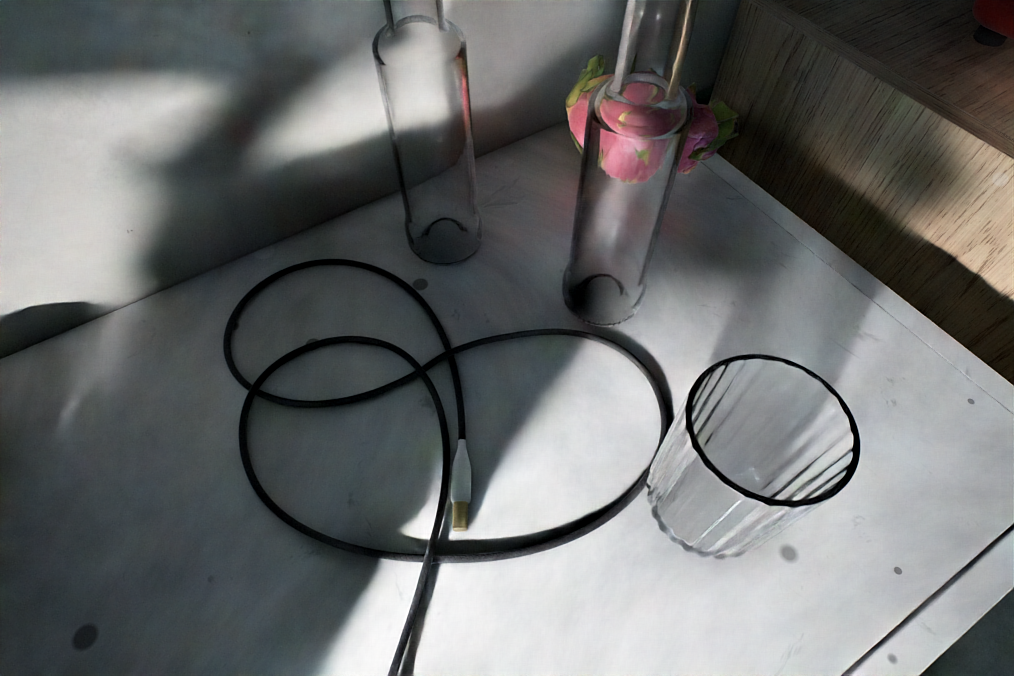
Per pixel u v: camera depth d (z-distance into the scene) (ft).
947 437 1.105
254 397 1.158
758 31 1.639
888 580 0.970
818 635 0.927
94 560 0.994
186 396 1.160
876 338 1.224
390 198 1.451
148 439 1.111
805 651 0.915
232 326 1.238
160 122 1.059
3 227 1.043
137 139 1.059
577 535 0.998
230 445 1.104
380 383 1.173
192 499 1.049
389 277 1.304
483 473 1.072
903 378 1.173
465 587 0.968
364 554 0.985
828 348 1.211
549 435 1.111
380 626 0.937
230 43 1.029
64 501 1.048
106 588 0.970
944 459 1.082
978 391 1.156
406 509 1.037
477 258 1.346
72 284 1.190
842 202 1.669
